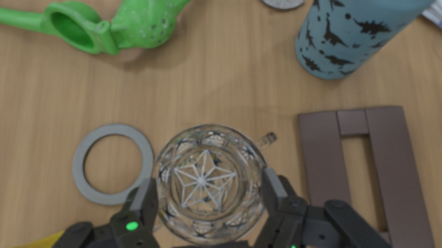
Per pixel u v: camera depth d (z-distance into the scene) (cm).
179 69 31.1
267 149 28.8
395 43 31.1
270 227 11.3
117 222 13.3
